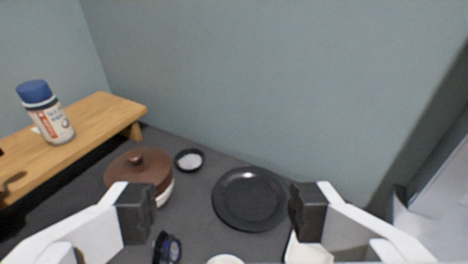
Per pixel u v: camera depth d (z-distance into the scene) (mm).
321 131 470
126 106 629
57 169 472
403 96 366
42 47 570
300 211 86
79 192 530
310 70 414
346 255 79
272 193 515
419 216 398
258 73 467
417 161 410
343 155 476
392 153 424
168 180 466
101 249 78
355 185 502
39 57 570
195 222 470
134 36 579
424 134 381
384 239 67
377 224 71
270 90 475
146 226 87
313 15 365
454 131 337
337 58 382
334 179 520
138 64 629
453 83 327
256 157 604
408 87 356
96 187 540
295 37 396
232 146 626
